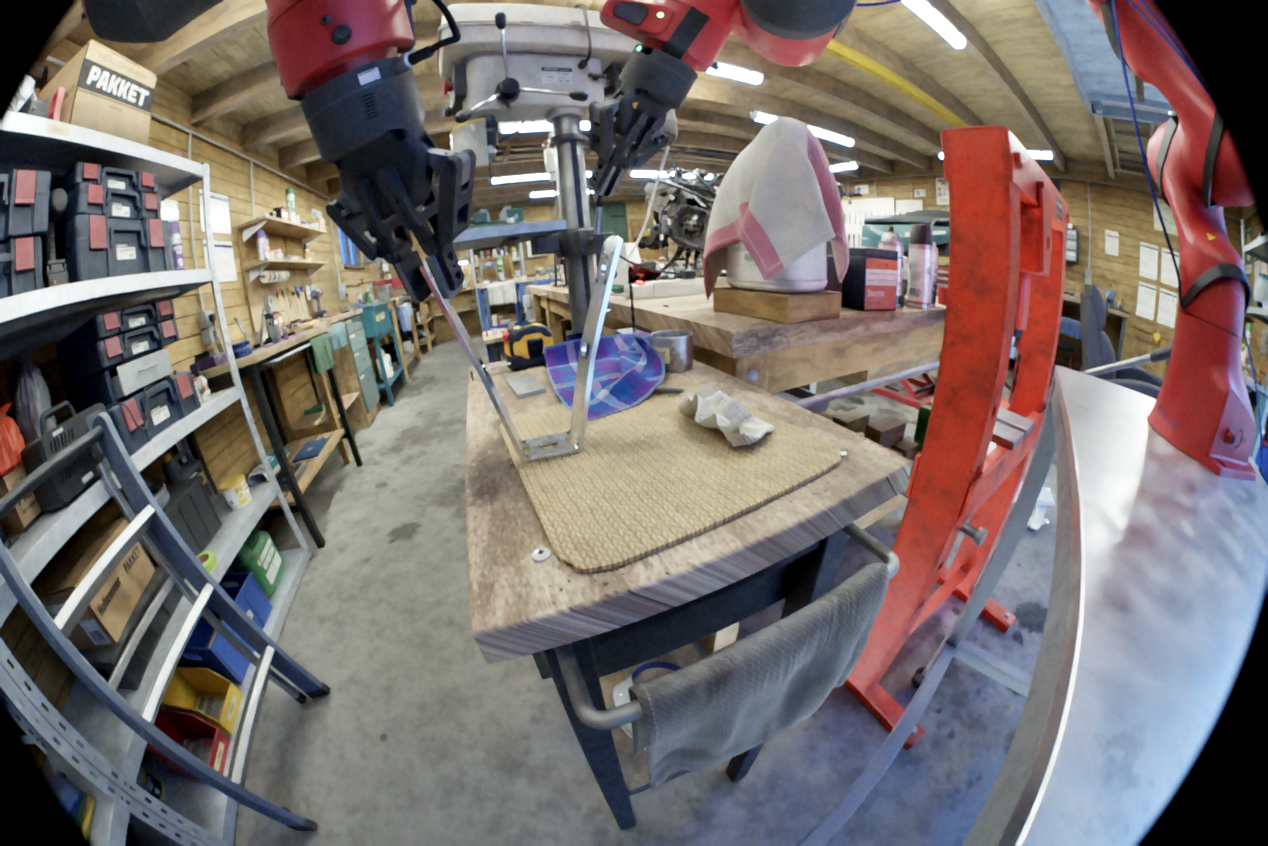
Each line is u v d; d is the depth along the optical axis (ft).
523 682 2.860
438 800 1.782
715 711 0.623
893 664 2.435
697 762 0.733
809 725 2.177
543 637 0.611
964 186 1.126
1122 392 0.793
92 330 1.178
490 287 8.120
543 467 1.046
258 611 2.899
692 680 0.602
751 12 0.657
